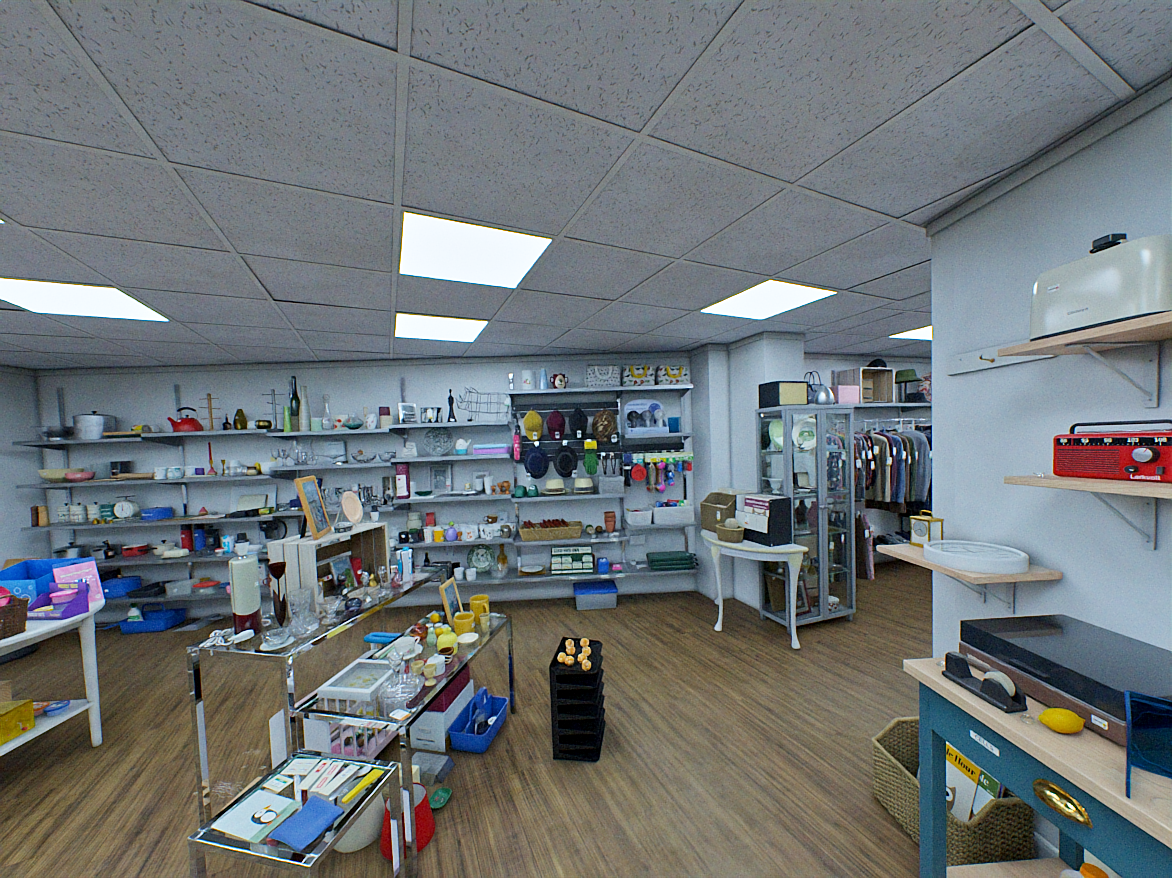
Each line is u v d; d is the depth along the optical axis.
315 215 1.472
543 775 1.862
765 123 1.120
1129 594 1.138
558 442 3.919
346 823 1.153
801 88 1.010
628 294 2.384
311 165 1.218
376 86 0.965
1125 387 1.129
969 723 1.063
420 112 1.045
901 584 4.017
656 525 3.659
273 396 3.689
